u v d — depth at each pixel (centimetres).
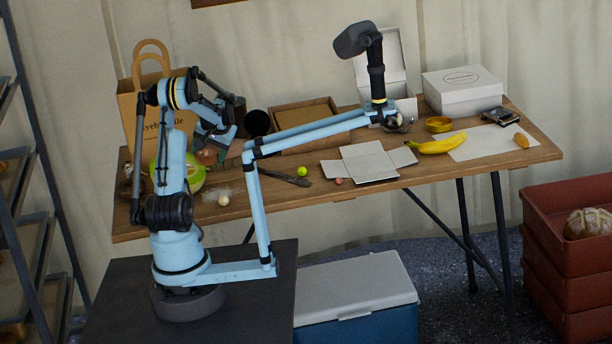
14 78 251.9
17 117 258.2
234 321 177.1
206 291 178.7
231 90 274.4
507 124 255.7
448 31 285.1
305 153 248.1
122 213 223.7
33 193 271.7
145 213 169.8
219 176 238.8
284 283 188.2
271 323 175.8
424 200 314.8
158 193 171.3
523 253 310.8
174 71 246.1
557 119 313.6
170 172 171.6
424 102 275.9
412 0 277.5
